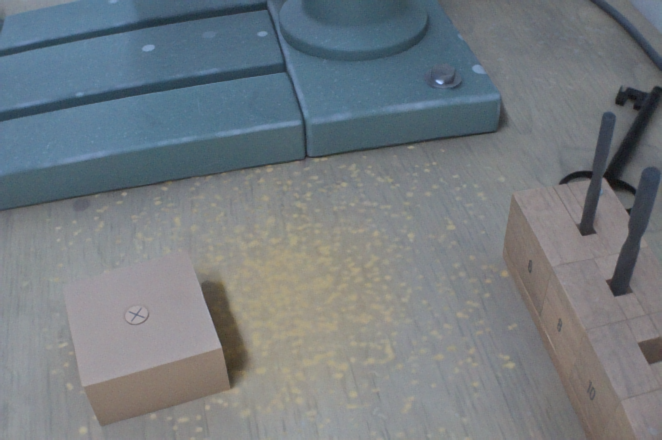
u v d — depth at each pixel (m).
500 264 0.395
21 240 0.417
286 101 0.451
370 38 0.478
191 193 0.440
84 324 0.334
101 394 0.318
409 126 0.454
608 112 0.305
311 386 0.346
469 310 0.374
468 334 0.364
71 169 0.425
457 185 0.438
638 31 0.549
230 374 0.352
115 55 0.497
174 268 0.357
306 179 0.445
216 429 0.331
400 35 0.483
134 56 0.494
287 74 0.472
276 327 0.370
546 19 0.573
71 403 0.340
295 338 0.366
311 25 0.488
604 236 0.347
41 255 0.408
